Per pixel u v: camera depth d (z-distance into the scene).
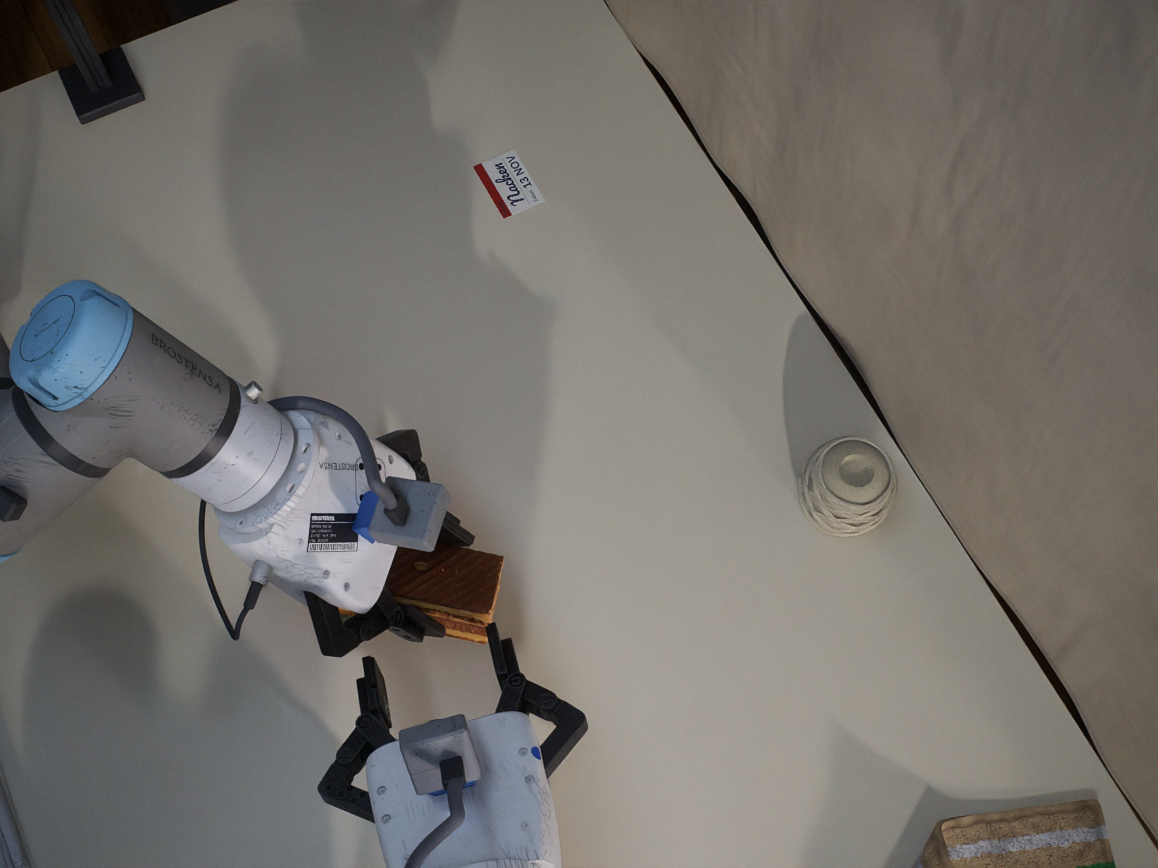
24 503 0.603
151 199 1.070
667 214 1.071
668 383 1.012
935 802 0.891
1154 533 0.729
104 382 0.584
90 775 0.890
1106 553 0.787
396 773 0.707
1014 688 0.922
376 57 1.129
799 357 1.022
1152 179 0.597
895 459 0.990
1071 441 0.761
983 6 0.663
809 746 0.905
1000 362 0.799
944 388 0.885
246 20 1.143
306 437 0.688
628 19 1.121
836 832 0.882
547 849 0.673
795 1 0.849
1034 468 0.816
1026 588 0.907
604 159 1.091
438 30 1.142
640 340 1.026
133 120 1.101
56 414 0.595
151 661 0.922
